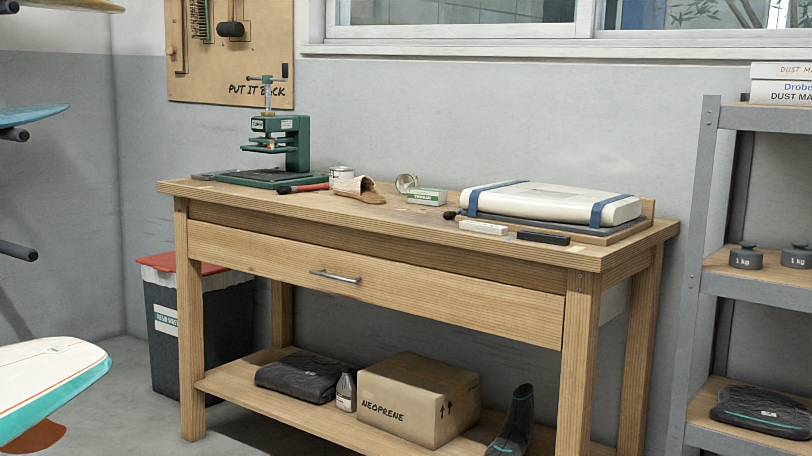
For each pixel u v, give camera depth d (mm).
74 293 3440
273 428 2763
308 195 2290
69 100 3292
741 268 1717
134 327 3638
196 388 2622
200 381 2620
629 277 2070
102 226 3504
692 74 1987
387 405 2271
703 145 1648
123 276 3628
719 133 1970
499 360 2464
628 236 1832
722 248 1925
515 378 2439
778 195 1911
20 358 1073
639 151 2097
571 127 2202
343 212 2037
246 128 2989
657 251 2032
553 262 1689
